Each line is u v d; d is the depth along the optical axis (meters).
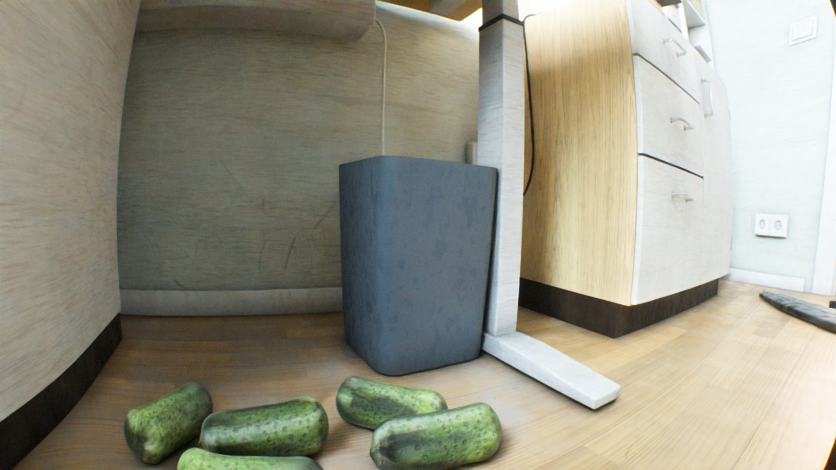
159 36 0.722
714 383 0.479
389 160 0.571
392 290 0.592
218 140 0.822
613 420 0.451
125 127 0.708
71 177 0.353
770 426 0.327
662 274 0.783
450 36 1.064
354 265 0.682
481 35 0.724
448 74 1.070
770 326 0.694
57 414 0.293
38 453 0.253
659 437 0.382
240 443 0.329
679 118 0.748
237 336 0.728
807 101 1.046
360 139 0.974
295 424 0.363
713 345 0.652
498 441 0.382
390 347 0.602
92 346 0.416
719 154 0.977
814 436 0.303
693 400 0.448
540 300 1.015
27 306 0.257
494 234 0.702
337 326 0.853
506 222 0.690
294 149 0.904
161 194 0.768
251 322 0.826
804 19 1.038
